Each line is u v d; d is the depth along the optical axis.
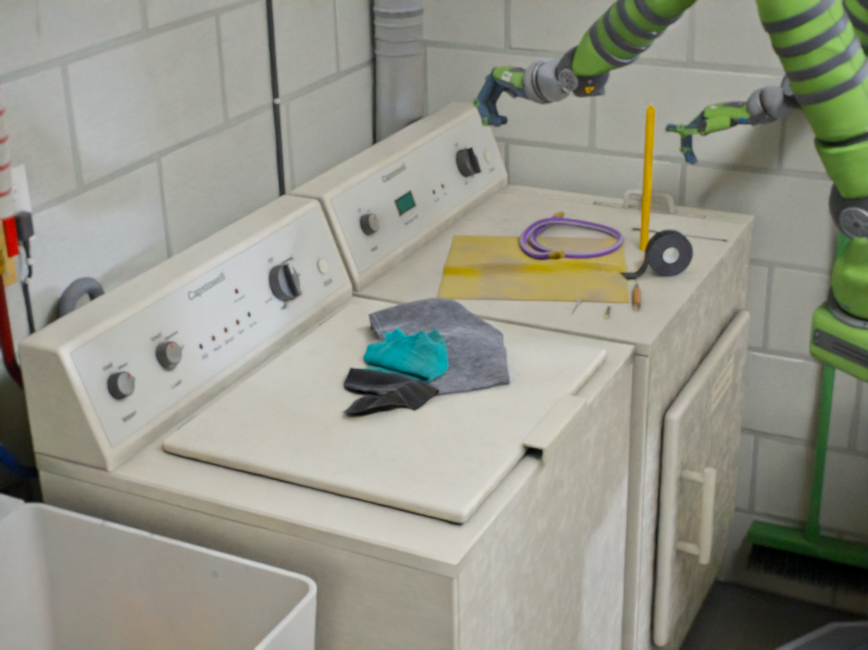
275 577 1.743
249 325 2.159
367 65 2.848
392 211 2.569
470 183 2.839
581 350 2.147
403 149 2.651
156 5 2.186
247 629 1.795
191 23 2.280
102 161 2.128
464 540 1.696
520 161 3.004
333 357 2.143
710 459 2.639
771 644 2.962
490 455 1.846
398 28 2.766
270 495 1.805
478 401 1.993
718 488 2.752
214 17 2.334
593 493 2.138
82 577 1.906
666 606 2.510
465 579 1.696
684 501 2.496
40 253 2.034
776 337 2.891
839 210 1.847
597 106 2.874
